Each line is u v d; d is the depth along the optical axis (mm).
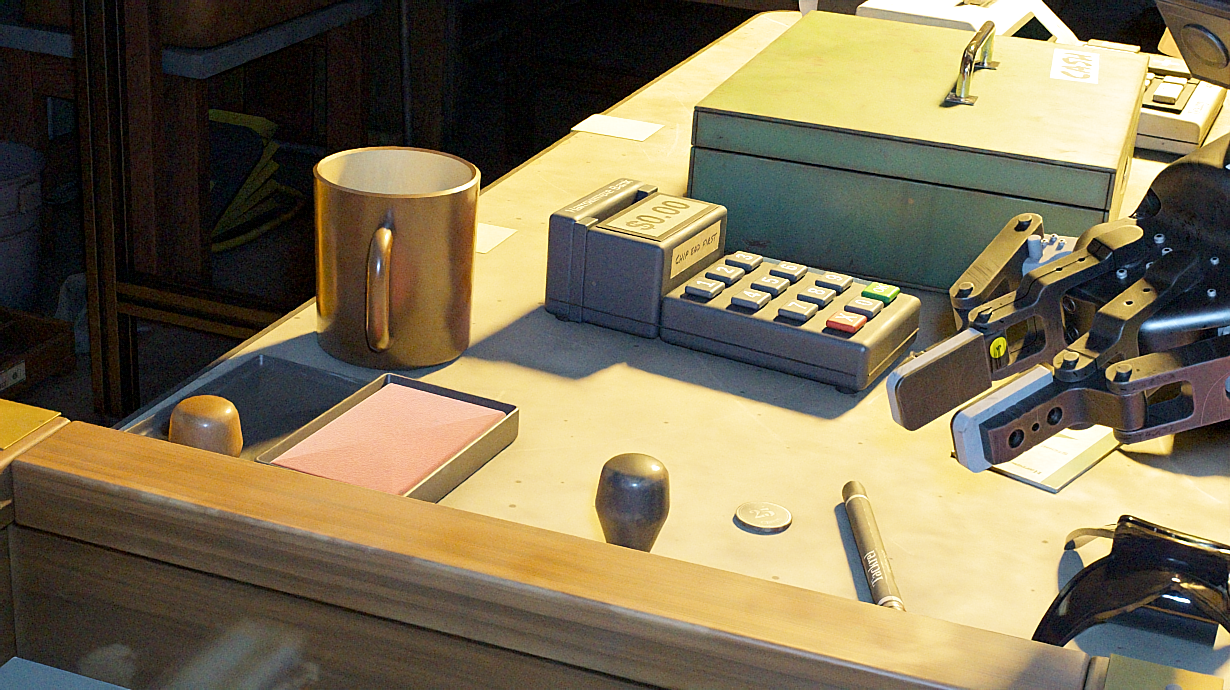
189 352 2747
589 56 4611
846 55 1190
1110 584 688
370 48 3655
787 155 1044
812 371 910
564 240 955
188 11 2807
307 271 3092
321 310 906
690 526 772
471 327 961
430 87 3681
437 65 3658
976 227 1022
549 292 970
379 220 865
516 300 1000
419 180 937
